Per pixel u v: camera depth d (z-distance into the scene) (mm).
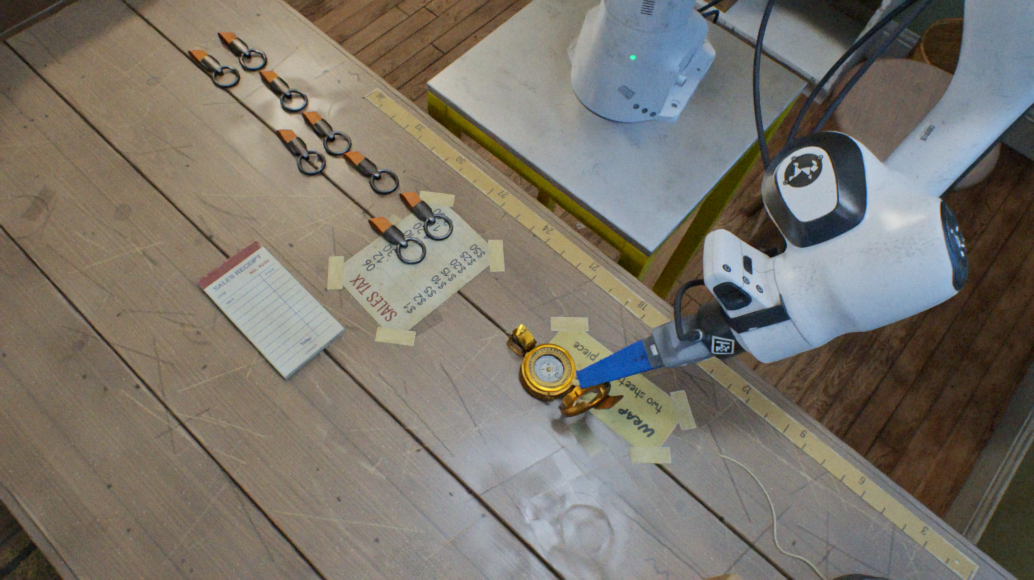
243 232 845
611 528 718
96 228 835
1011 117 593
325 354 783
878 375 1818
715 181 891
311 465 727
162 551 682
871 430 1750
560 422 764
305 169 892
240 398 754
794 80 979
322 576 683
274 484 717
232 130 912
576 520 719
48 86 926
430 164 908
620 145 908
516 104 928
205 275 806
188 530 692
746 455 761
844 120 1334
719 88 963
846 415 1763
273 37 989
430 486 726
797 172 586
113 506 697
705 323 637
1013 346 1881
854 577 703
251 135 910
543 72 956
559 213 1980
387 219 866
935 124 634
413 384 773
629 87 882
